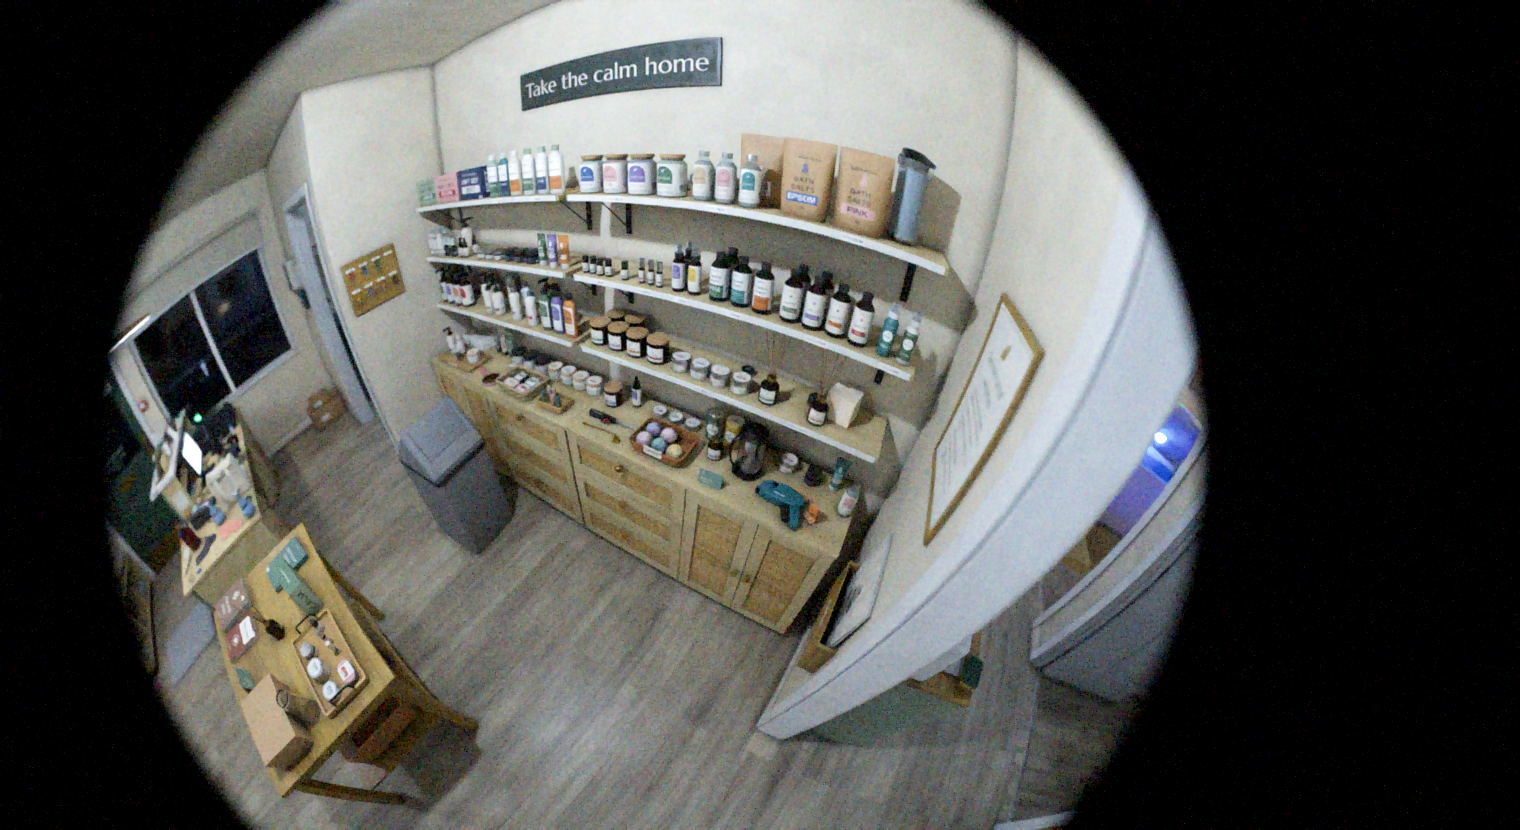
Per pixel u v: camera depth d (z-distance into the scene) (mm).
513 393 1829
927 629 552
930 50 450
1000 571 405
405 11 517
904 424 1198
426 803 1084
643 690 1611
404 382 2110
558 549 2175
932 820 940
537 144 1297
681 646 1773
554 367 1931
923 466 959
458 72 1172
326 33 402
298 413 2882
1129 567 850
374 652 927
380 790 1068
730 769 1321
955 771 1095
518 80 1107
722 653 1740
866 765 1245
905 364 903
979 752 1125
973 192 651
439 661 1637
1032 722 1124
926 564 621
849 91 670
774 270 1169
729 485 1455
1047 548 337
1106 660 952
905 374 887
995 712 1257
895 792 1109
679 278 1153
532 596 1955
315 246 2292
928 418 1099
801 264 1008
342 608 1016
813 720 1064
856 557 1476
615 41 853
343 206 1294
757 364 1426
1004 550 387
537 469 2122
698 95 895
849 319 1094
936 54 448
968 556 437
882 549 1008
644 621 1872
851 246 974
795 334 1019
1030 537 351
